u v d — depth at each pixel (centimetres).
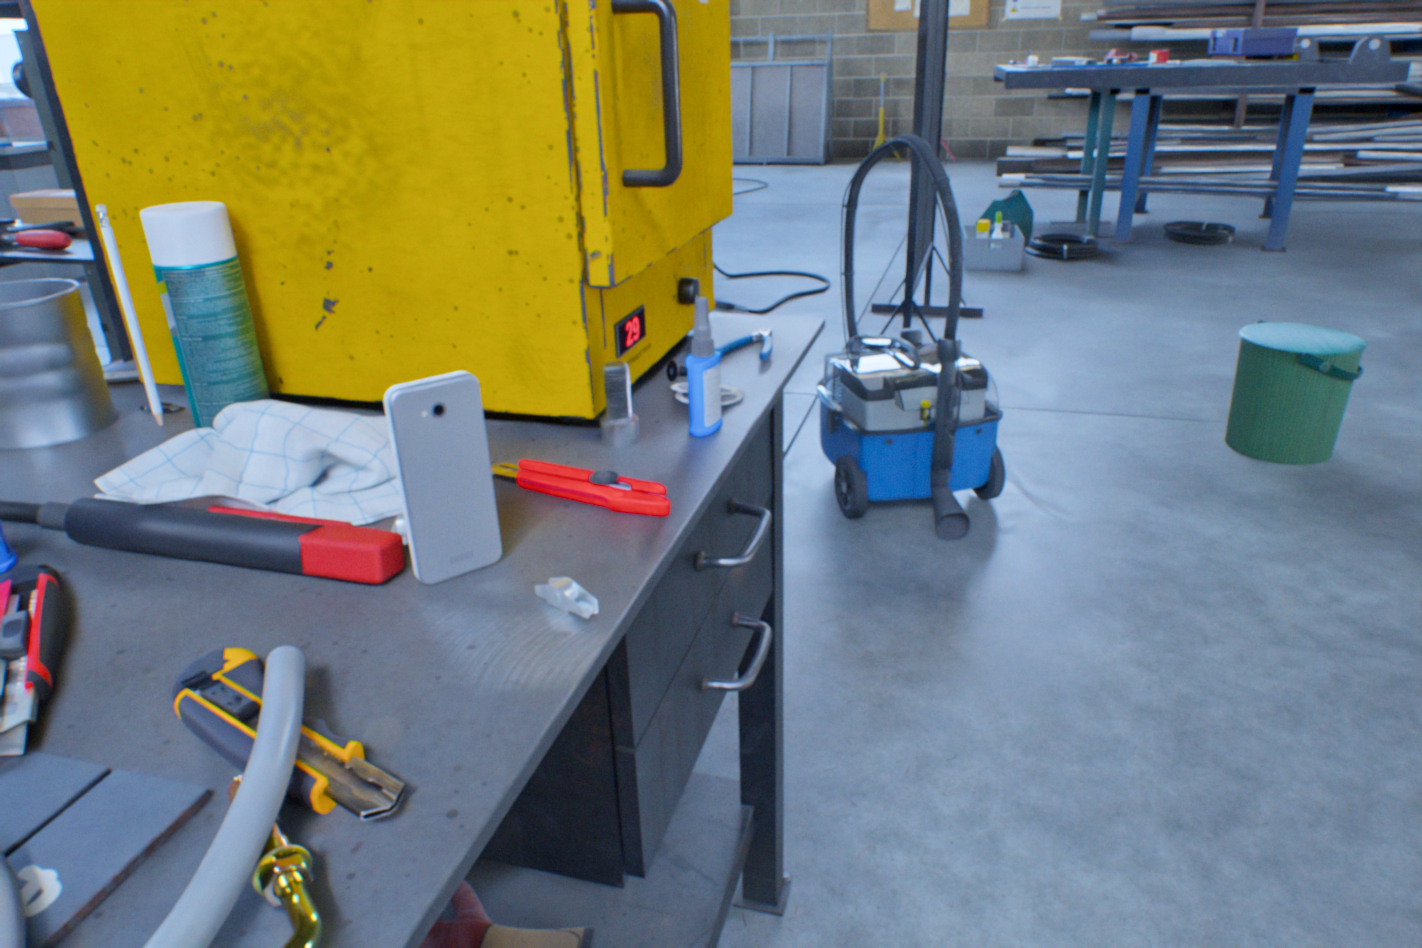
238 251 80.8
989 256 509.8
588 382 76.6
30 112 1065.9
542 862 78.3
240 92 74.8
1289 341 268.6
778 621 120.3
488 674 49.0
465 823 39.5
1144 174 654.1
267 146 76.0
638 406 84.9
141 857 37.9
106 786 41.3
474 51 68.4
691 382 76.1
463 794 41.1
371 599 56.0
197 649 51.7
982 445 244.9
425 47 69.2
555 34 66.3
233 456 68.3
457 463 55.7
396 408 52.4
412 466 54.0
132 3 74.3
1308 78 525.7
